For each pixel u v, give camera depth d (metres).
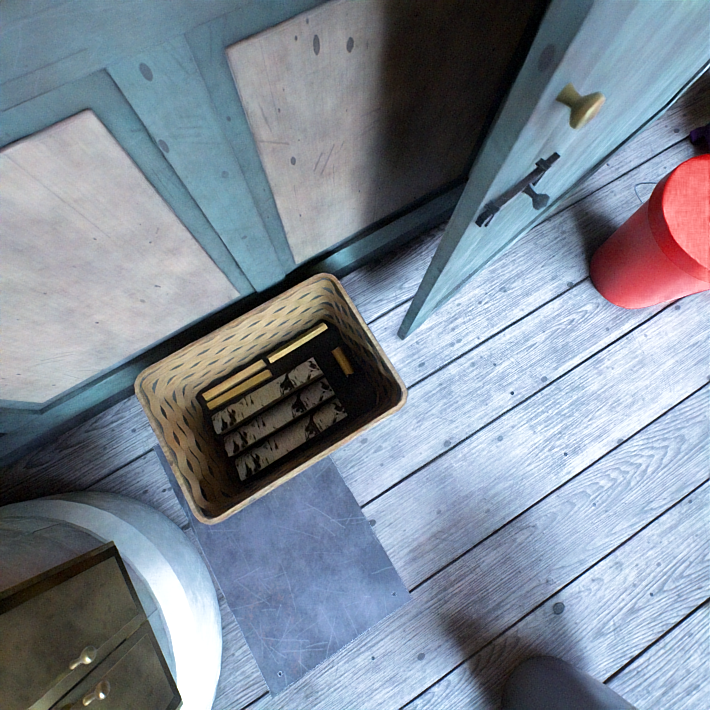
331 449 0.699
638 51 0.345
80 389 0.752
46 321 0.524
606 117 0.497
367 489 0.878
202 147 0.411
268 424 0.853
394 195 0.751
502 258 1.014
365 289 0.988
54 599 0.484
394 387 0.748
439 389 0.933
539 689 0.686
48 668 0.432
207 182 0.458
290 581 0.831
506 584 0.838
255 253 0.652
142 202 0.438
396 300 0.982
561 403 0.929
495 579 0.840
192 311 0.718
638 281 0.858
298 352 0.942
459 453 0.899
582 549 0.856
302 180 0.558
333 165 0.567
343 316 0.818
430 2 0.414
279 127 0.451
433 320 0.972
